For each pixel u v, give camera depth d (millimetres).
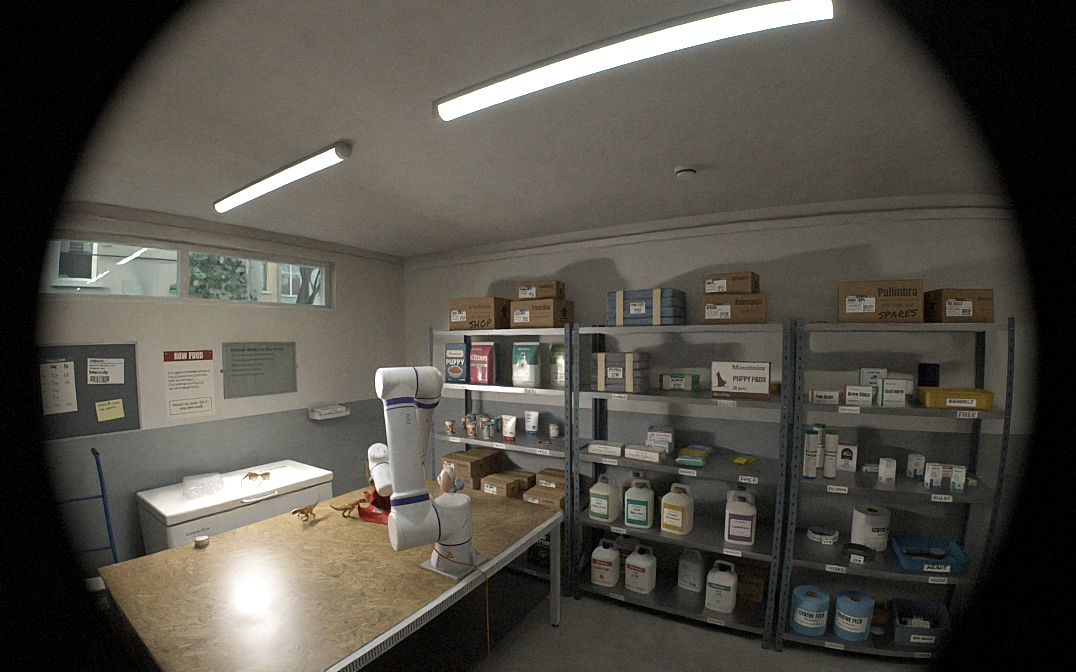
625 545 2891
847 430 2373
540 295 2970
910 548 2098
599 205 2564
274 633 1333
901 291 1903
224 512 2177
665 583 2754
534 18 1004
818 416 2451
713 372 2375
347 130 1567
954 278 2058
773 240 2532
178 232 2447
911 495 1859
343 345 3543
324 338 3390
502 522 2317
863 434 2330
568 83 1302
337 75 1209
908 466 2095
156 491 2237
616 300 2637
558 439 3158
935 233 2093
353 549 1982
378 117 1483
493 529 2229
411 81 1270
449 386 3265
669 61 1173
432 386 1914
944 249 2075
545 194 2365
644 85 1304
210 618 1368
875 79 1147
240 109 1340
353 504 2369
